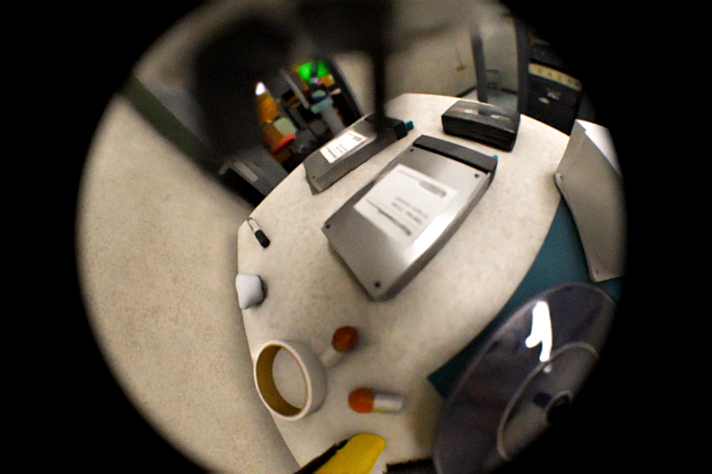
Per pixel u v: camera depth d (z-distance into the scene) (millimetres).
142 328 67
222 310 202
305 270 198
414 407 79
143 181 147
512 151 135
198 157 402
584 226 52
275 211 309
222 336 168
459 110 171
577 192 57
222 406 86
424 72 1235
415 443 57
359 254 142
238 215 459
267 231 287
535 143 118
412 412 77
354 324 139
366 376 109
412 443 58
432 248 116
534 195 103
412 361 102
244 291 181
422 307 121
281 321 176
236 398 109
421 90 1399
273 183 516
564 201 77
